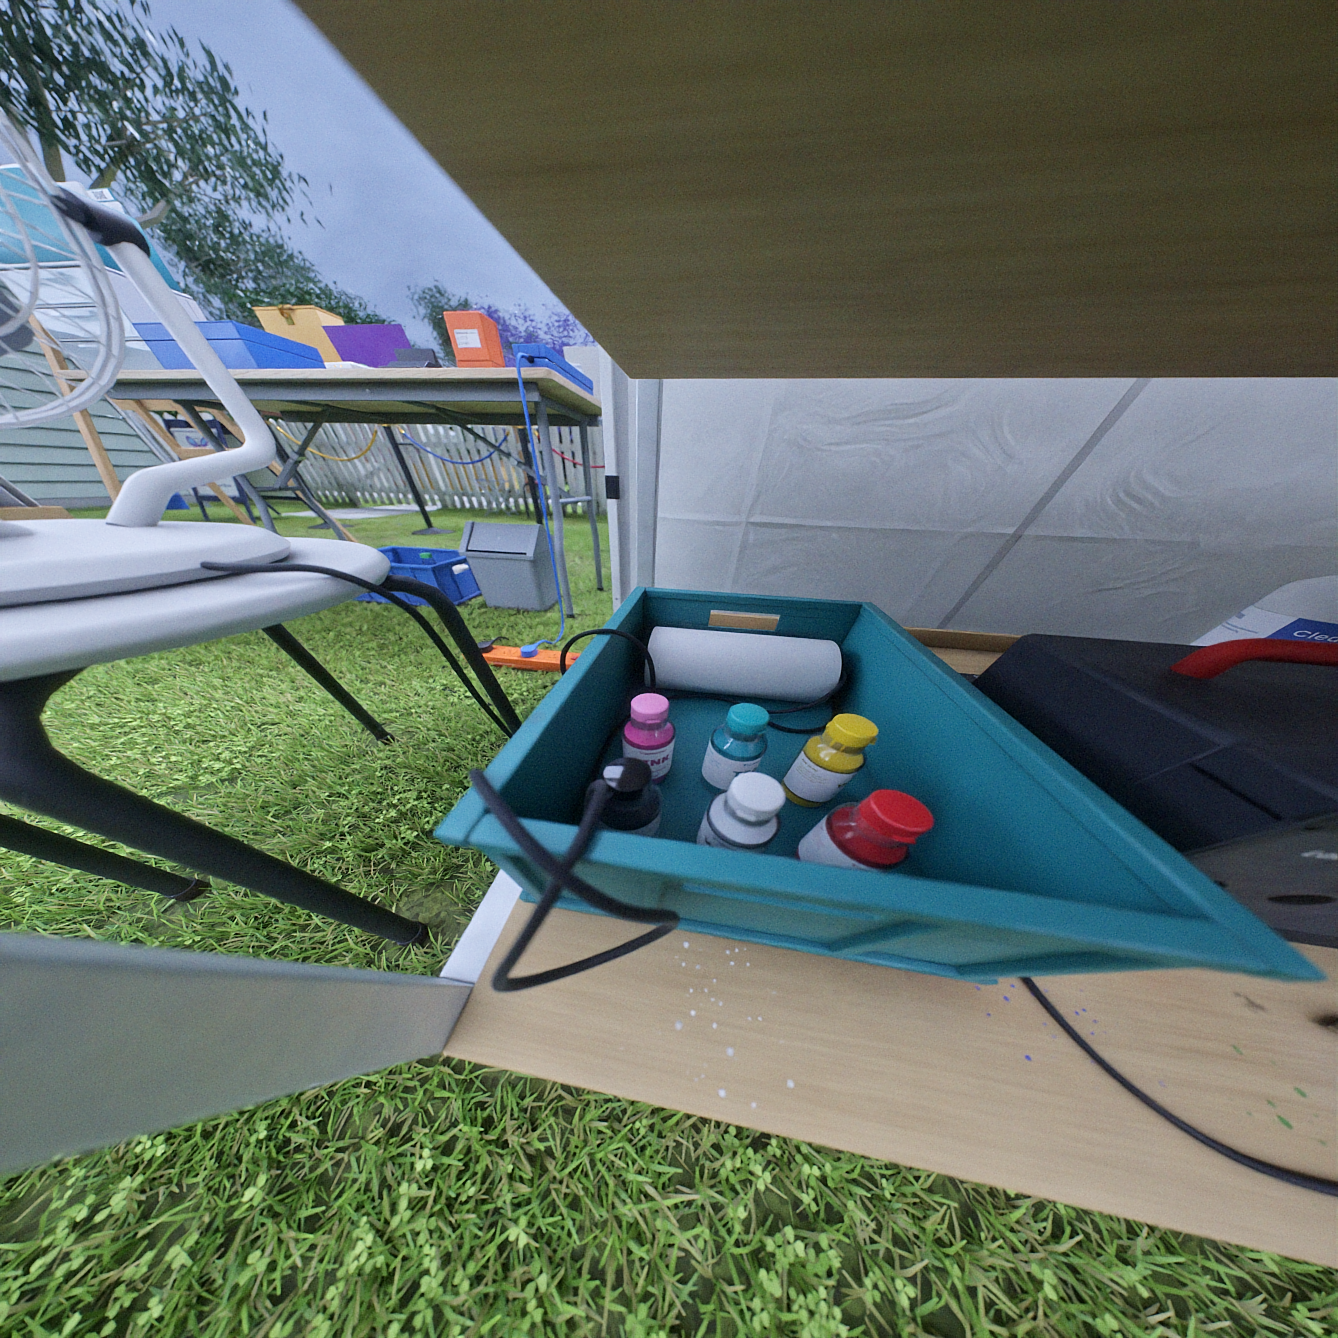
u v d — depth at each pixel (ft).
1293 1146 0.516
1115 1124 0.529
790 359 0.780
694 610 1.474
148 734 1.869
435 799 1.651
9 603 0.495
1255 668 0.744
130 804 0.509
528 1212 0.728
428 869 1.316
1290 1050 0.605
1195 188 0.313
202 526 0.743
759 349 0.727
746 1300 0.661
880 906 0.378
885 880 0.401
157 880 1.139
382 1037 0.436
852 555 2.292
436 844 1.439
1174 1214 0.464
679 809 0.969
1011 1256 0.685
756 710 0.820
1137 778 0.629
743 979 0.671
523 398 2.111
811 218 0.363
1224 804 0.525
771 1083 0.556
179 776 1.618
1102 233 0.371
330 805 1.558
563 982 0.659
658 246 0.414
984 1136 0.516
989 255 0.412
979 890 0.394
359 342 2.586
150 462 11.404
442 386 2.306
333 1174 0.767
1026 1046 0.601
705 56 0.227
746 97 0.251
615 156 0.300
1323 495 1.736
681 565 2.530
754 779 0.630
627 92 0.250
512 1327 0.630
